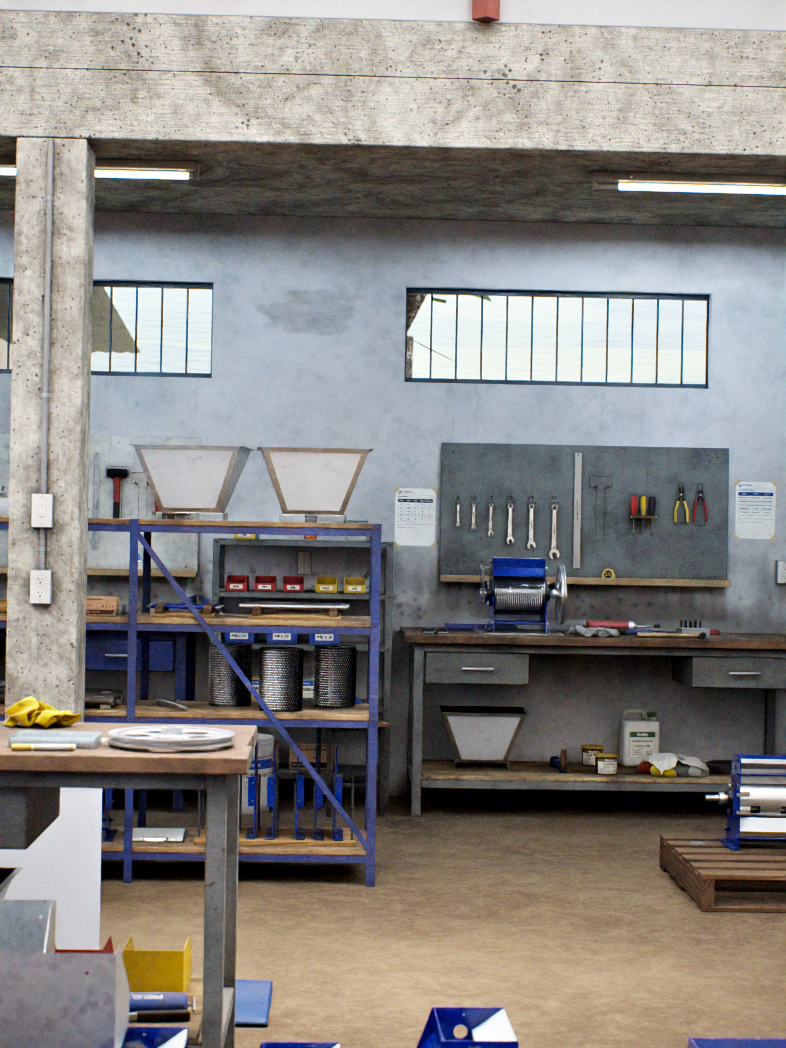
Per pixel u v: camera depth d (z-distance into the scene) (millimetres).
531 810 9181
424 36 6617
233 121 6596
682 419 9654
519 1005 5364
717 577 9627
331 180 8603
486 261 9627
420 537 9613
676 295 9715
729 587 9659
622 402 9645
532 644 8870
